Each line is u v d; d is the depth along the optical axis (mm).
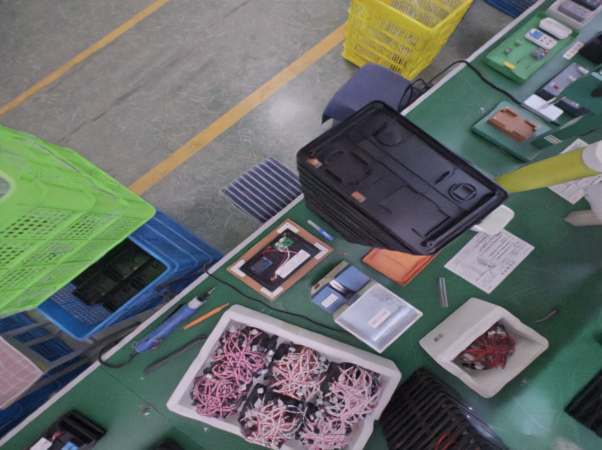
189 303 501
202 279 533
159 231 1029
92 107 1382
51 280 719
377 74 910
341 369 459
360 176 201
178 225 1251
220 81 1403
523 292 532
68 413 496
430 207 198
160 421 499
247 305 527
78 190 571
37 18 1451
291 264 509
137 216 754
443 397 425
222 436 496
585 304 529
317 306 527
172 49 1428
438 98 587
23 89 1395
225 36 1439
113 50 1426
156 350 516
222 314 525
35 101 1386
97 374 510
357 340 519
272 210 827
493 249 542
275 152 1351
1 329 1114
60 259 667
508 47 590
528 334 442
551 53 599
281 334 474
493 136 557
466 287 533
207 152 1351
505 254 541
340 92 900
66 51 1425
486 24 1452
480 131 561
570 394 507
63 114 1377
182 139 1360
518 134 540
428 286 533
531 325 523
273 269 520
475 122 580
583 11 593
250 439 416
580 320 525
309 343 471
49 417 499
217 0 1468
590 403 481
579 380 510
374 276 535
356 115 205
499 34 608
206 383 456
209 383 442
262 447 493
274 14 1457
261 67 1414
